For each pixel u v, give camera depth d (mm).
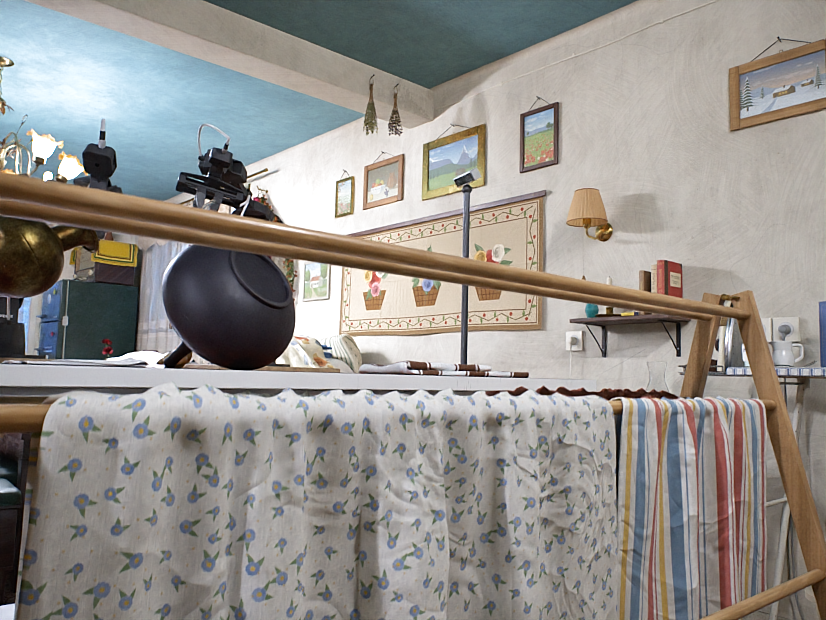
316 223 4663
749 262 2522
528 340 3246
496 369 3377
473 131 3605
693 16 2764
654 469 788
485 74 3596
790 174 2442
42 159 3494
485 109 3578
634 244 2875
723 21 2670
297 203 4863
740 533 936
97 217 497
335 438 508
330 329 4441
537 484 636
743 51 2603
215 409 446
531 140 3322
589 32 3131
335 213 4476
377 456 525
